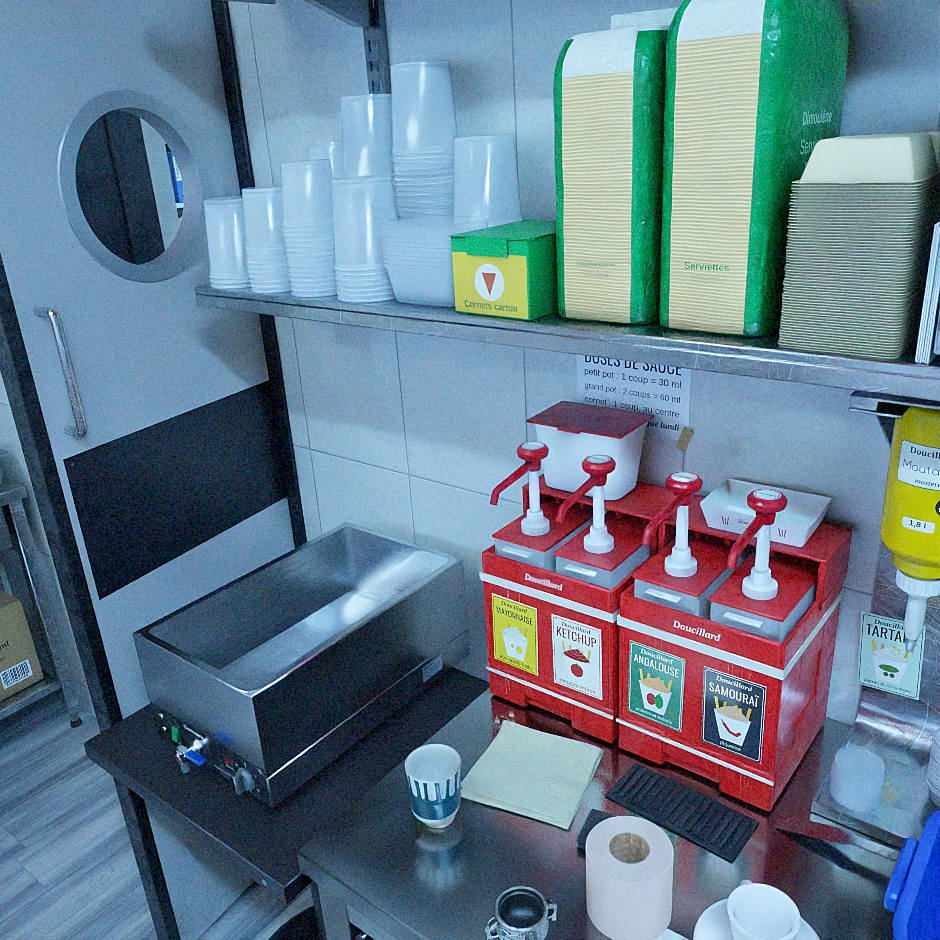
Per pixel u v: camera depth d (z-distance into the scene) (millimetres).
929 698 1283
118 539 1719
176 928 2023
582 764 1313
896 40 1037
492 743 1381
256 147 1792
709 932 1036
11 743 2844
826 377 926
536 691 1431
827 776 1252
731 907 987
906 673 1290
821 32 941
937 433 975
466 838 1212
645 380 1405
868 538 1265
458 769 1200
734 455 1354
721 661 1179
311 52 1613
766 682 1145
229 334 1889
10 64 1400
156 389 1745
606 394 1461
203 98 1735
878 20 1041
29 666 2779
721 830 1188
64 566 1636
